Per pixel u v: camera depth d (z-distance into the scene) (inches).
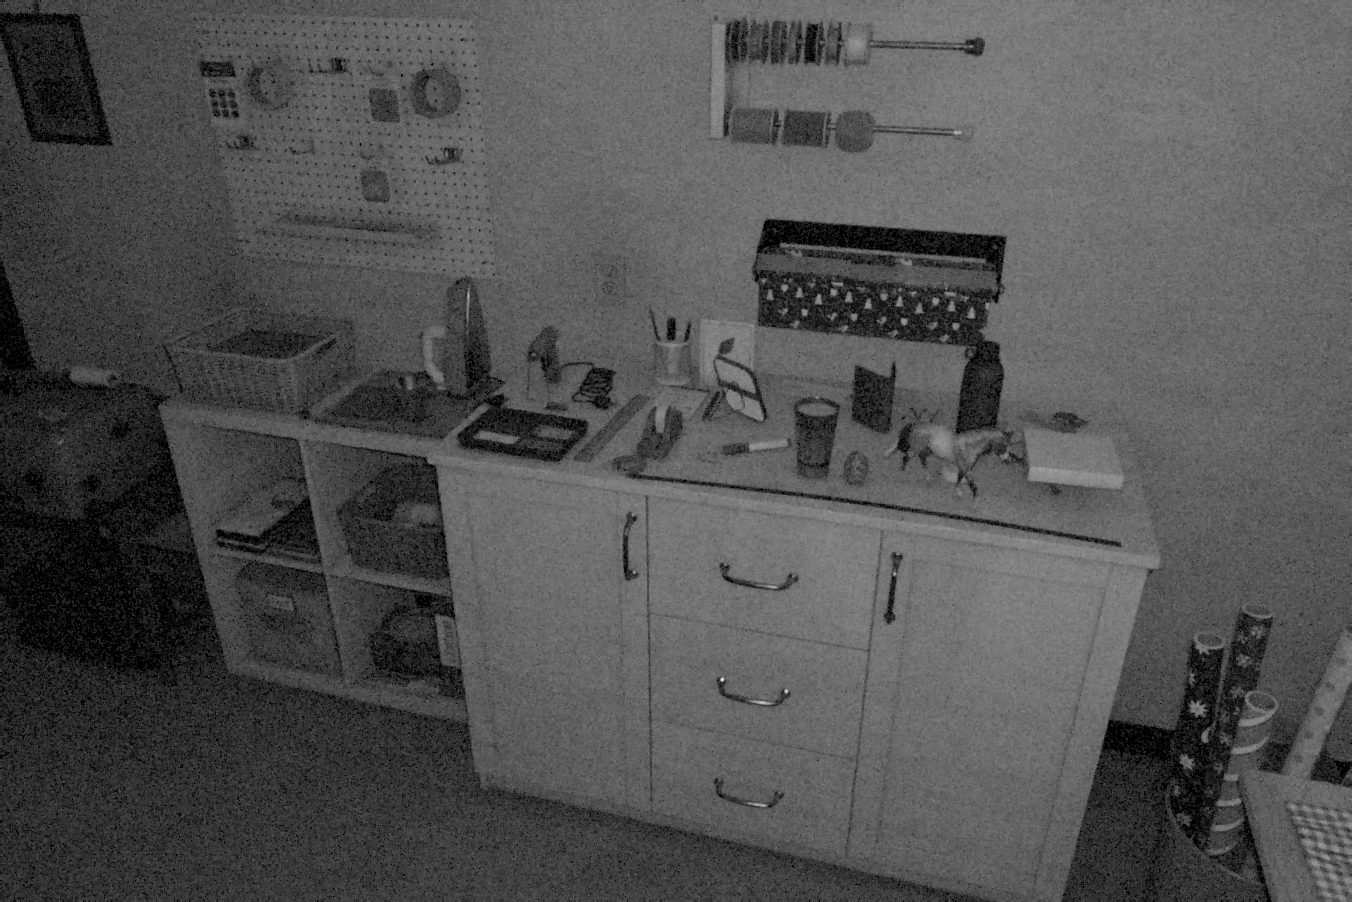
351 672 102.05
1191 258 75.94
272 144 92.30
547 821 89.03
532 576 78.56
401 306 97.34
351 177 91.57
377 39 85.01
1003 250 77.54
